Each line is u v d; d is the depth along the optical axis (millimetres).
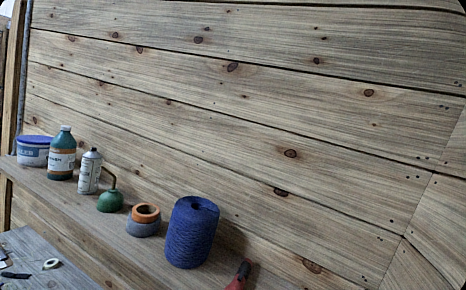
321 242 557
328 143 544
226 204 670
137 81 796
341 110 518
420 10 445
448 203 383
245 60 613
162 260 547
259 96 603
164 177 770
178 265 534
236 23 617
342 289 543
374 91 487
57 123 1034
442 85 438
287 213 590
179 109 722
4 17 2976
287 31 559
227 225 673
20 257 971
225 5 628
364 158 504
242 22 609
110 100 865
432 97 446
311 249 569
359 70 497
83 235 1004
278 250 608
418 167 471
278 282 581
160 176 778
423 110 453
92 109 917
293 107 565
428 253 390
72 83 963
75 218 618
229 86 639
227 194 666
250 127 620
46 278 908
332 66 520
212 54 656
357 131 506
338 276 547
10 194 1275
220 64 647
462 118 420
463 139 399
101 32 860
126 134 839
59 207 649
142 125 799
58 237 1052
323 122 537
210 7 649
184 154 726
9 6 5147
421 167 463
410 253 439
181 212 522
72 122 983
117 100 848
